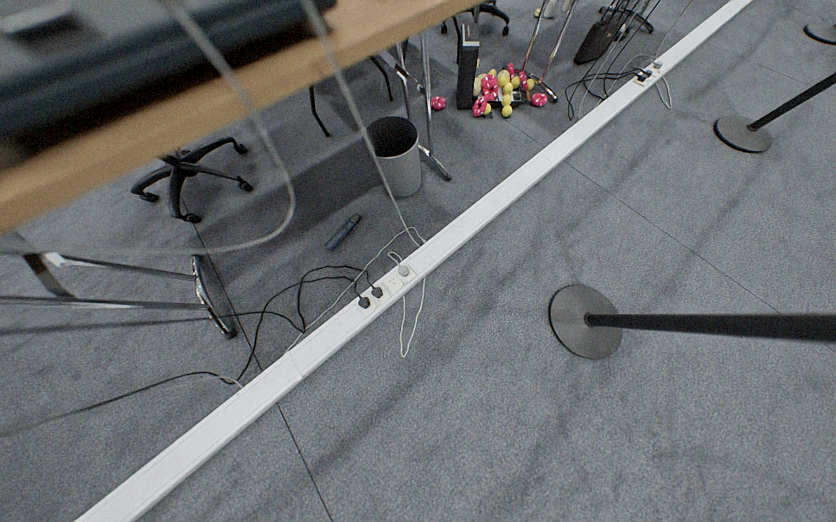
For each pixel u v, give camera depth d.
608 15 1.535
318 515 0.638
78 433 0.722
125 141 0.233
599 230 0.978
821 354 0.777
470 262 0.930
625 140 1.184
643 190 1.057
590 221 0.996
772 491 0.643
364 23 0.318
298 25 0.319
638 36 1.566
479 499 0.646
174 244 0.984
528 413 0.724
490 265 0.923
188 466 0.650
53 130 0.241
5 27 0.168
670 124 1.225
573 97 1.324
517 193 1.008
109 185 1.119
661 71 1.323
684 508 0.632
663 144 1.168
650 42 1.535
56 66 0.192
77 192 0.233
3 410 0.750
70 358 0.810
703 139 1.178
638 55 1.470
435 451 0.690
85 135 0.237
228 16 0.234
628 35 1.573
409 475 0.669
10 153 0.217
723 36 1.549
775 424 0.703
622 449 0.685
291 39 0.305
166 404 0.749
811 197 1.027
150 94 0.263
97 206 1.070
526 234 0.976
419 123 1.258
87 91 0.209
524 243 0.960
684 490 0.646
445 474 0.668
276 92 0.284
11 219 0.217
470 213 0.970
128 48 0.209
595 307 0.814
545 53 1.503
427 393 0.750
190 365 0.794
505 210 1.026
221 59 0.289
